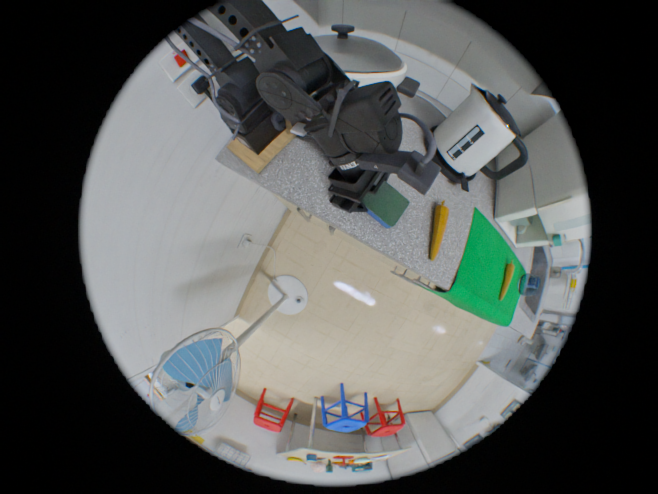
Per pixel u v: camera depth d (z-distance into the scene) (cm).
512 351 91.1
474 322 107.0
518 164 15.3
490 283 28.1
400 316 110.1
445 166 30.3
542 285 28.1
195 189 32.8
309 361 104.2
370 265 115.3
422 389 96.4
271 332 107.4
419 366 102.2
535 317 24.0
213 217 45.8
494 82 12.6
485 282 28.1
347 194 22.8
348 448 47.4
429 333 107.4
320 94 12.9
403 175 14.1
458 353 102.2
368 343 107.1
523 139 16.9
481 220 30.3
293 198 30.4
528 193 17.2
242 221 65.4
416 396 94.8
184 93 12.5
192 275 43.7
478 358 98.4
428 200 30.7
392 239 29.6
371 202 27.1
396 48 23.7
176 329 35.6
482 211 30.7
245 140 25.1
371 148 14.0
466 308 31.9
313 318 109.8
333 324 109.4
